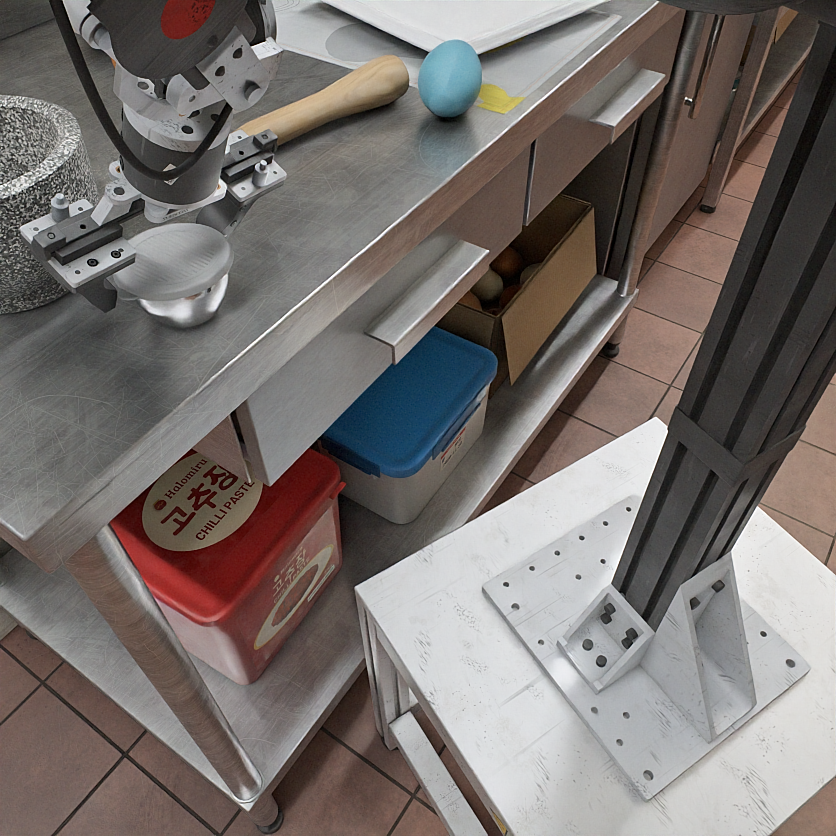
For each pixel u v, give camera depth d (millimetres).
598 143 959
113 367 494
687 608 622
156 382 485
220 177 484
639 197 1399
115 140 290
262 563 890
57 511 420
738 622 657
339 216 605
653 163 1334
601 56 811
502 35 782
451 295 692
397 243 612
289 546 939
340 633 1078
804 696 720
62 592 1127
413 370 1196
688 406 511
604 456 915
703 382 491
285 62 794
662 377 1654
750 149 2284
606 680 704
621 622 711
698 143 1739
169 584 876
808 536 1381
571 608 772
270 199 623
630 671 728
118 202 416
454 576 810
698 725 683
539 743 694
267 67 370
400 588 801
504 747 692
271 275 556
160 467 479
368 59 794
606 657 729
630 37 861
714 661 715
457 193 664
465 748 692
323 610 1102
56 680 1220
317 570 1057
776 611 778
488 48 759
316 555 1029
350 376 666
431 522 1201
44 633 1084
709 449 509
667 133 1286
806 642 755
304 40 828
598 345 1471
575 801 661
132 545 912
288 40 828
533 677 735
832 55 331
